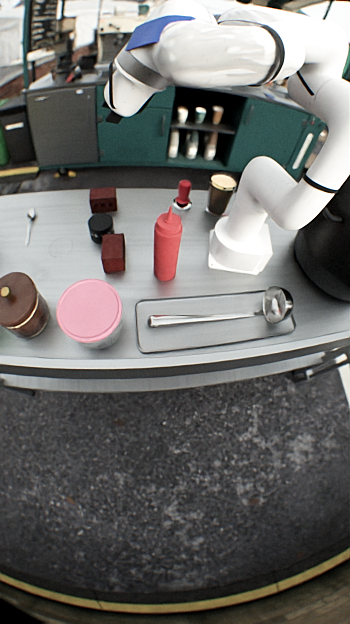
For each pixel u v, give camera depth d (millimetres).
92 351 425
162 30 149
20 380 717
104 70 1278
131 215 649
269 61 186
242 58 174
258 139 1909
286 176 409
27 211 569
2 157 1727
